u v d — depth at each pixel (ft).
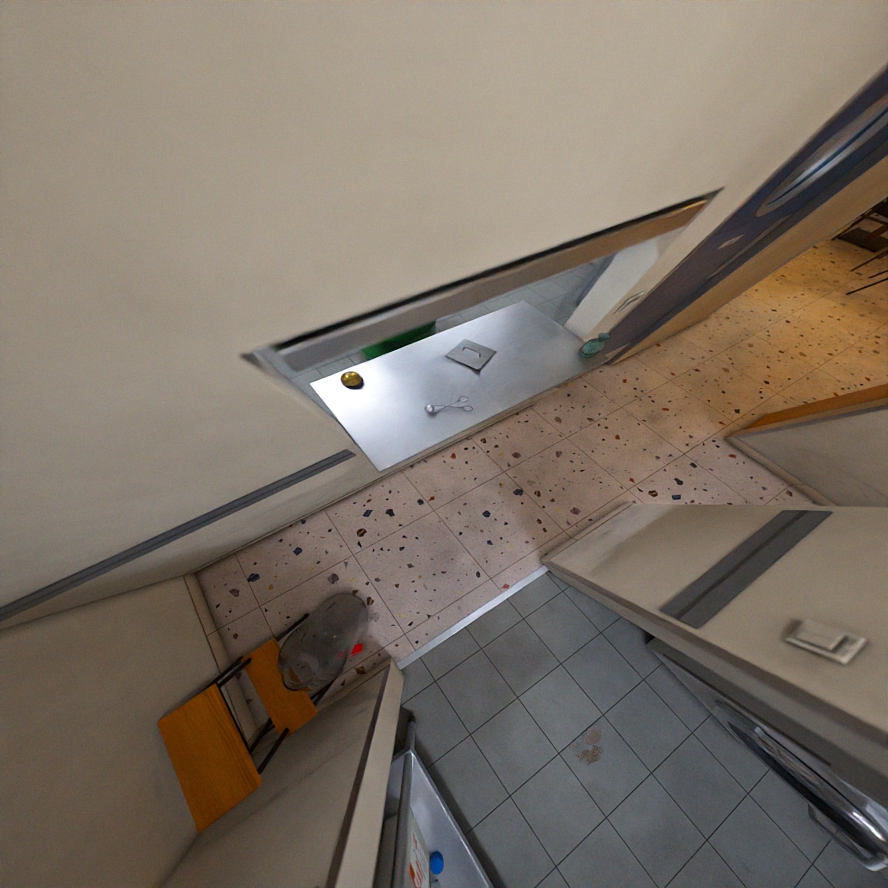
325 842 2.137
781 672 1.686
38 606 2.697
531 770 3.913
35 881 2.104
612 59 0.835
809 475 5.465
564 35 0.729
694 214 1.934
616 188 1.352
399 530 5.386
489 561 5.141
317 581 4.980
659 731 4.101
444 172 0.893
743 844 3.614
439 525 5.432
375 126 0.709
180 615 4.332
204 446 1.623
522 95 0.806
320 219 0.841
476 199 1.036
